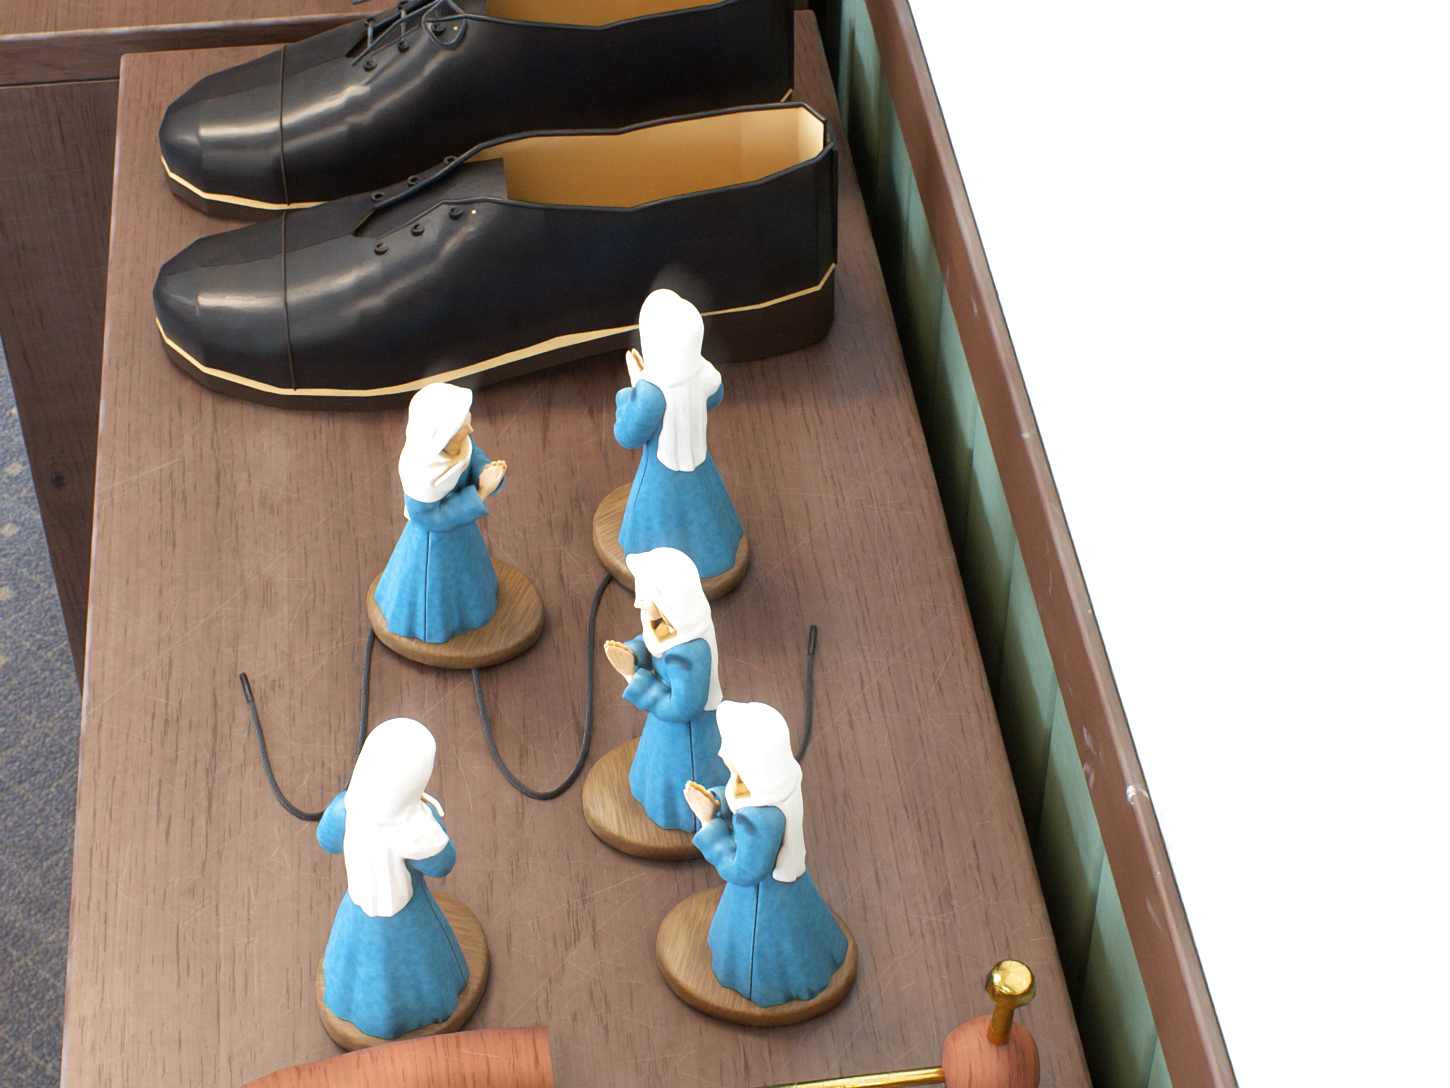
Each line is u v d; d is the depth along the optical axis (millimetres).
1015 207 1096
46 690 2336
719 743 1026
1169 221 865
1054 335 1044
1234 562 823
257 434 1214
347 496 1186
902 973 1006
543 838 1051
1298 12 720
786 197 1203
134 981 1002
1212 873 876
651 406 1088
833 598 1143
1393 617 684
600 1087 970
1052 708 1089
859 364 1250
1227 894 860
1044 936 1019
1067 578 1025
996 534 1168
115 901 1028
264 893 1031
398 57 1304
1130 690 967
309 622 1132
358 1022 975
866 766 1078
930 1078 950
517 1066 934
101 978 1003
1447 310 630
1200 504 856
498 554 1161
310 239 1232
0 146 1477
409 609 1103
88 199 1507
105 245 1529
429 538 1085
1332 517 726
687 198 1194
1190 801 897
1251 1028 845
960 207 1185
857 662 1117
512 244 1198
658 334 1078
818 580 1151
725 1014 986
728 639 1126
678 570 980
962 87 1186
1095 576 1008
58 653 2366
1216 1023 881
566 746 1084
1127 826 955
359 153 1305
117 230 1317
